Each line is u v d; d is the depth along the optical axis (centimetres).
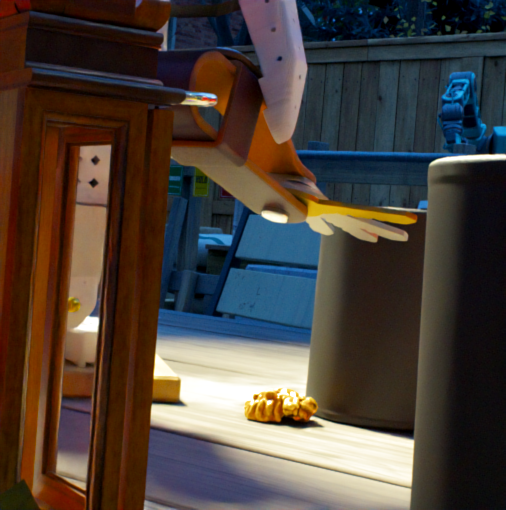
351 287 54.2
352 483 41.5
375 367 53.4
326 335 55.2
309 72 788.2
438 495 19.1
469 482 18.3
